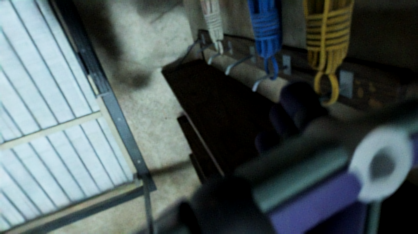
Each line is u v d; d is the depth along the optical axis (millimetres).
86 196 1669
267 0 420
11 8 1123
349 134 51
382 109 61
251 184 50
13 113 1329
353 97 375
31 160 1465
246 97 747
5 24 1158
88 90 1393
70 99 1385
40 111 1365
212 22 727
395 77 299
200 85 950
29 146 1406
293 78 515
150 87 1421
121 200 1685
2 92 1273
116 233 1806
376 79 326
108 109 1396
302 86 99
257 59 646
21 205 1568
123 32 1259
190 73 1134
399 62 307
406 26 285
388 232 296
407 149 50
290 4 470
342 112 436
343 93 388
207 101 795
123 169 1672
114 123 1470
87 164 1581
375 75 325
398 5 285
